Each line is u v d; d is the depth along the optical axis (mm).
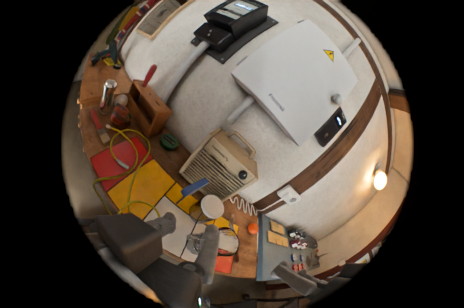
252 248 301
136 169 214
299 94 239
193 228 237
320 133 337
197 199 332
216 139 278
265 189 492
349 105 288
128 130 252
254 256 269
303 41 171
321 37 142
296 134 278
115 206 104
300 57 197
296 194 461
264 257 292
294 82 230
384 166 294
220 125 413
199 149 292
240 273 176
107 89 125
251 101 327
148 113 361
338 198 469
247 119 392
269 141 409
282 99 252
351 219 545
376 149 297
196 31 219
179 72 303
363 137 312
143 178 223
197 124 424
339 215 539
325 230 639
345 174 404
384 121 208
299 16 168
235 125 406
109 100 158
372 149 309
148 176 242
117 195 125
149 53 310
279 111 265
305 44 174
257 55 218
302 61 201
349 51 147
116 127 209
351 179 408
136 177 205
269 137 404
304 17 162
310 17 149
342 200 473
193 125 428
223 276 513
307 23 130
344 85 190
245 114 386
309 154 402
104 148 142
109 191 108
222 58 308
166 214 111
